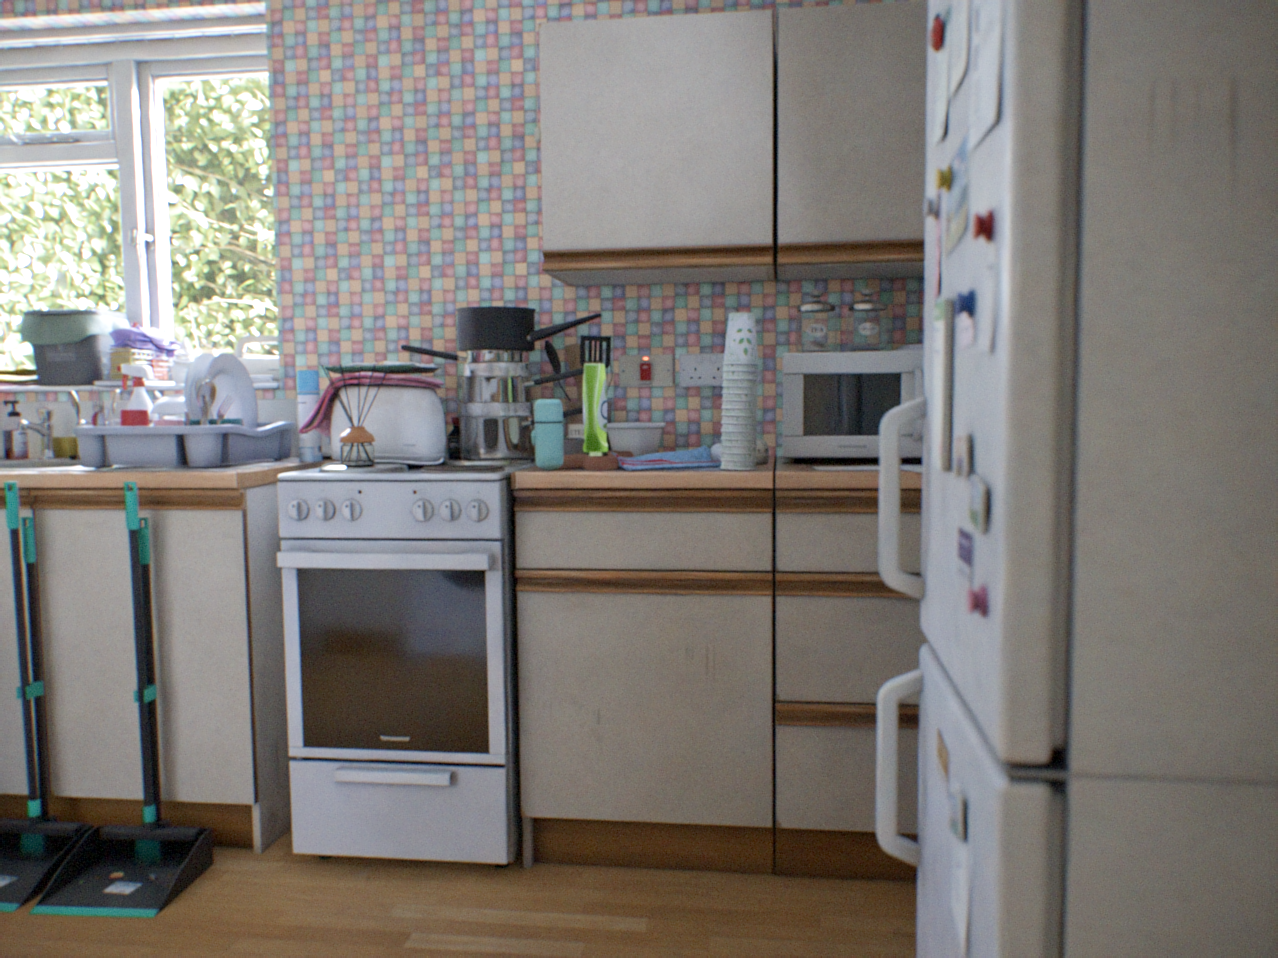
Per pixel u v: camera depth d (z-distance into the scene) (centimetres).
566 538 228.3
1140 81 86.5
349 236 288.9
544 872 235.4
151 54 314.6
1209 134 86.1
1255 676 89.1
